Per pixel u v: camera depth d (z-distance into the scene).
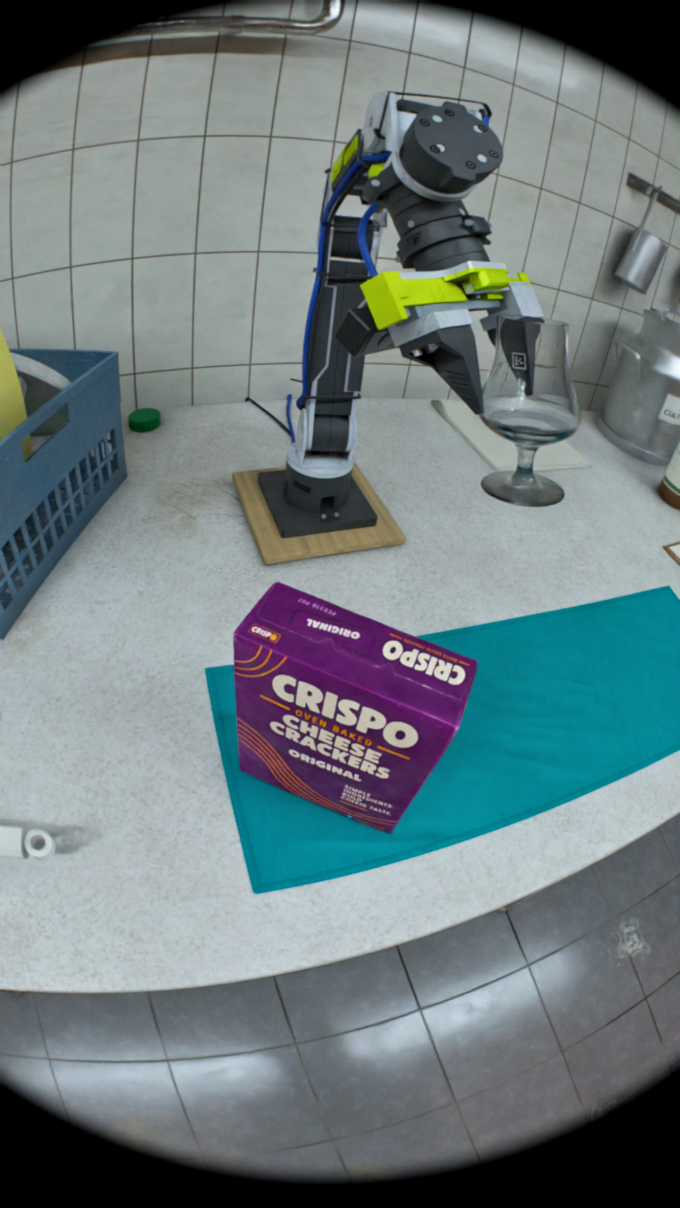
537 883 0.451
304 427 0.669
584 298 1.101
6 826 0.379
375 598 0.705
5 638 0.581
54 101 0.507
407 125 0.262
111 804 0.466
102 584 0.665
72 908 0.382
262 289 0.937
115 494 0.798
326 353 0.610
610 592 0.774
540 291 1.069
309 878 0.444
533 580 0.769
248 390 1.095
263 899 0.424
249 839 0.464
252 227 0.835
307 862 0.455
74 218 0.708
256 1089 0.764
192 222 0.794
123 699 0.553
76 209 0.696
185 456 0.889
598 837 0.488
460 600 0.720
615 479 1.043
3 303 0.772
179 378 1.027
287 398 1.108
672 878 1.189
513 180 0.844
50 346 0.877
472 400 0.340
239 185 0.763
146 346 0.952
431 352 0.330
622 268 0.986
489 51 0.587
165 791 0.487
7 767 0.468
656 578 0.818
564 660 0.664
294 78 0.610
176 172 0.708
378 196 0.314
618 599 0.763
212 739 0.536
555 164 0.816
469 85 0.658
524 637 0.685
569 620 0.717
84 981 0.334
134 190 0.709
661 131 0.723
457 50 0.587
